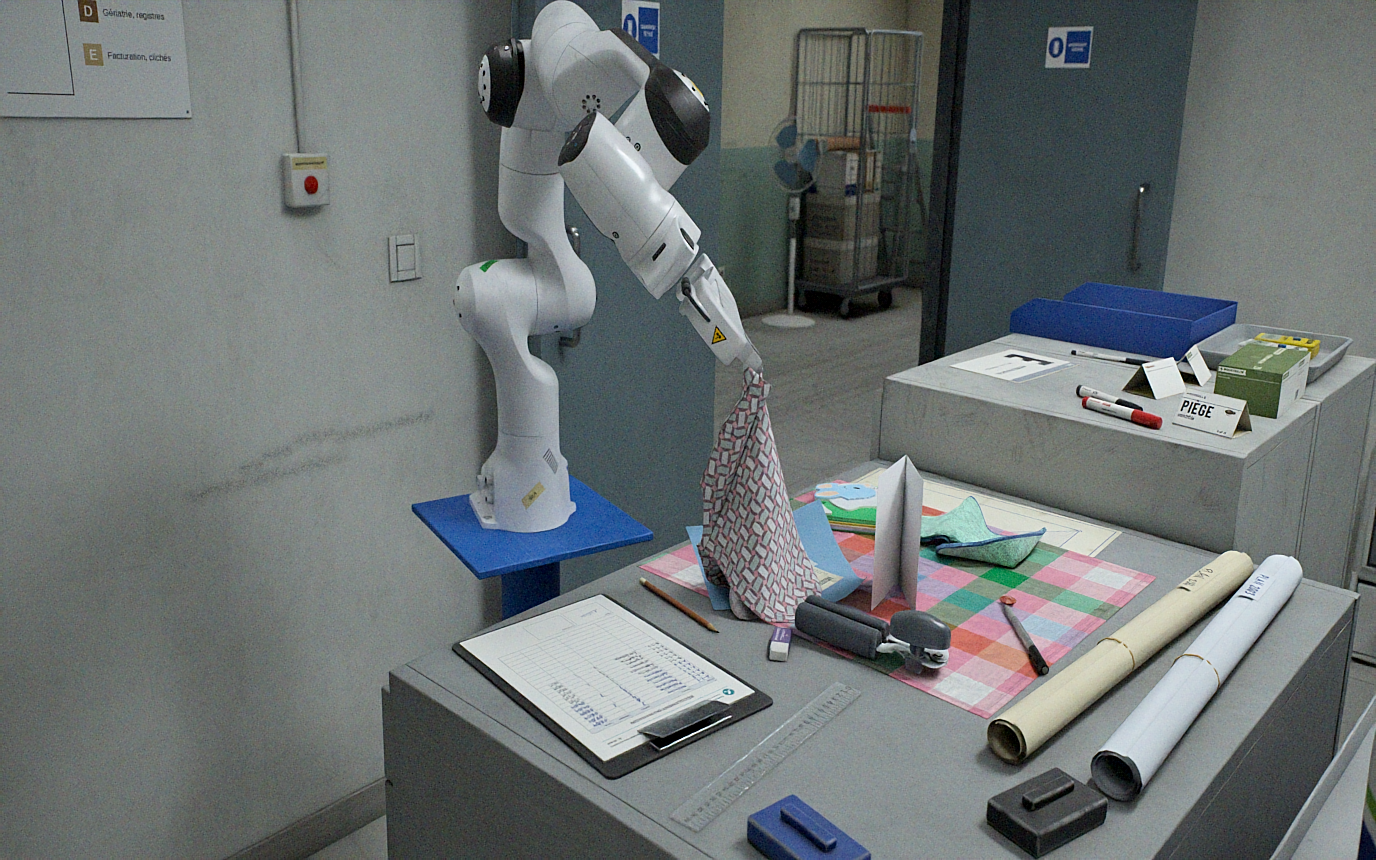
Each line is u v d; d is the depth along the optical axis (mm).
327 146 2364
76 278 2044
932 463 1955
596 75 1520
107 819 2246
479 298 1873
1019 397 1888
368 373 2522
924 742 1162
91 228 2049
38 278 1999
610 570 2994
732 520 1431
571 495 2160
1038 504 1818
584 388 2791
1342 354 2157
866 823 1035
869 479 1913
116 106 2046
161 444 2203
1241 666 1333
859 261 8224
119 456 2148
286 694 2497
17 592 2056
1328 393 1944
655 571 1539
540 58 1585
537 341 2634
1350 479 2173
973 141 4268
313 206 2361
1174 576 1567
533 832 1128
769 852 979
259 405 2340
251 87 2225
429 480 2695
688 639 1359
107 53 2023
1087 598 1492
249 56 2213
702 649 1336
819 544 1634
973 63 4223
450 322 2668
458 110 2593
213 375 2258
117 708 2223
